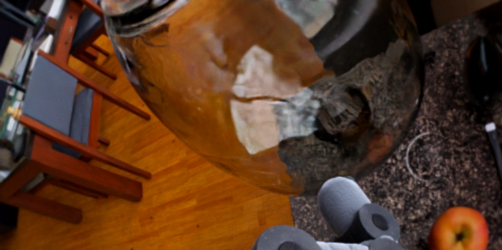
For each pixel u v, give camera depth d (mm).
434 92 400
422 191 369
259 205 1422
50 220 2421
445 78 396
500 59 282
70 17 1772
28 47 1943
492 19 375
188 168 1723
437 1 893
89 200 2151
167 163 1823
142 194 1854
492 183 320
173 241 1609
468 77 316
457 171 351
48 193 2584
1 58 3251
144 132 2037
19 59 1989
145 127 2049
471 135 354
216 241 1473
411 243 354
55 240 2279
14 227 2828
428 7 1065
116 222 1905
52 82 1432
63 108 1456
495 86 301
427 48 424
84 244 2029
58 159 1419
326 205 161
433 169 370
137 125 2106
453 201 342
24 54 1928
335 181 165
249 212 1436
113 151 2167
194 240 1541
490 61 280
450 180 353
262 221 1387
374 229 141
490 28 374
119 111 2295
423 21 1044
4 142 1566
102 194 2000
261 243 98
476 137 349
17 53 2315
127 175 1991
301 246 101
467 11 652
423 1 961
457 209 292
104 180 1626
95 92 1722
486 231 268
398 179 392
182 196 1679
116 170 2075
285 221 1331
